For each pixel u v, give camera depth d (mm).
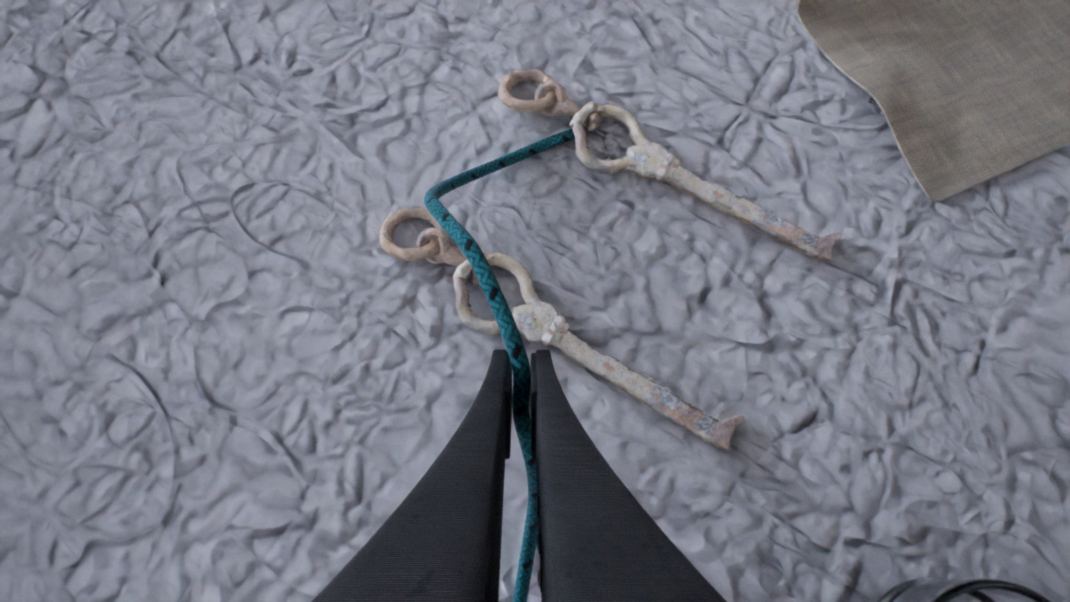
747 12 246
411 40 238
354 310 201
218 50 235
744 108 231
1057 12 247
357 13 242
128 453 185
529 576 166
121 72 231
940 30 243
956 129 228
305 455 186
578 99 231
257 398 191
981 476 188
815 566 178
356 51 236
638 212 215
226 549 177
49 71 231
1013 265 211
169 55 234
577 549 73
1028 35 243
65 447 185
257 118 225
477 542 74
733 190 219
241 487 182
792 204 218
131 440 186
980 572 178
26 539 176
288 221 212
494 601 73
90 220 210
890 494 185
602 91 232
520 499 183
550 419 107
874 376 197
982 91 234
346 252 208
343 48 236
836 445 190
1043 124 229
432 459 186
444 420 190
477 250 141
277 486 183
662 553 72
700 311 204
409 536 75
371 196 215
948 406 195
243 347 197
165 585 173
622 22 243
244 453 186
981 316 205
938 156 223
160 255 207
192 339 197
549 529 78
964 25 244
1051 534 182
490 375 126
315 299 202
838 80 236
